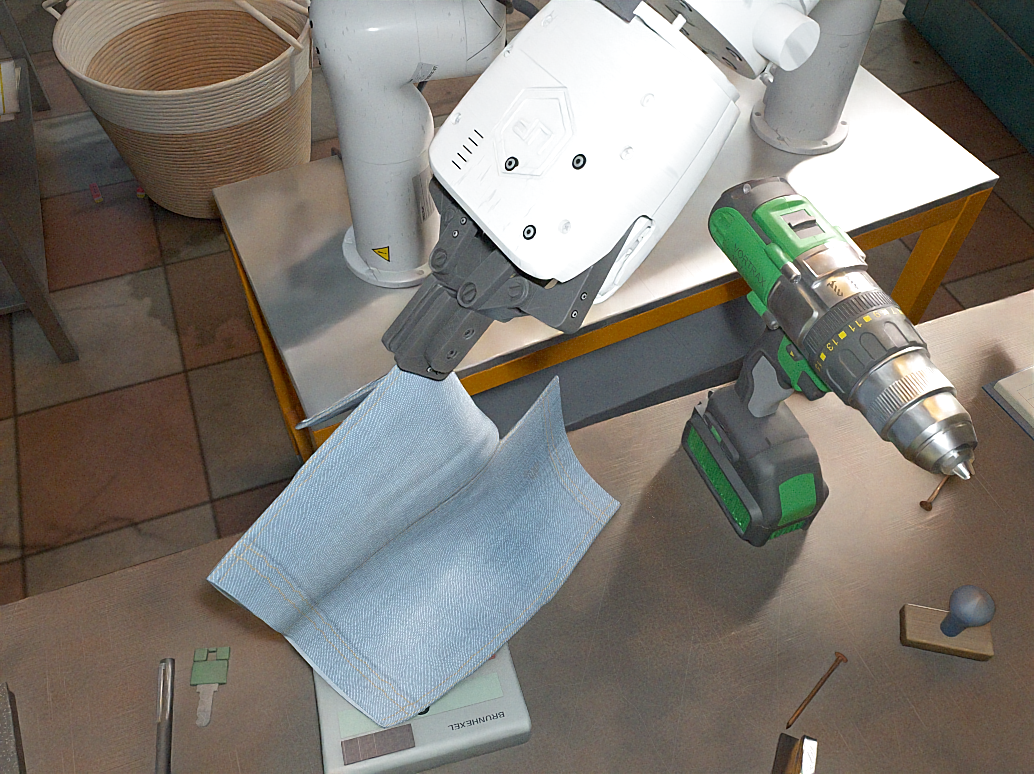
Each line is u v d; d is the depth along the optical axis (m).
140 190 1.945
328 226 1.042
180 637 0.597
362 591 0.564
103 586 0.618
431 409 0.436
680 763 0.554
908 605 0.603
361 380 0.904
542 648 0.597
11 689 0.574
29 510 1.503
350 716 0.547
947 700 0.581
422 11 0.771
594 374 1.295
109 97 1.650
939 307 1.832
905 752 0.561
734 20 0.323
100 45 1.881
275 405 1.647
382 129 0.839
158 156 1.769
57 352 1.671
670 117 0.324
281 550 0.417
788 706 0.577
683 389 1.313
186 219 1.949
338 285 0.984
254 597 0.421
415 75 0.807
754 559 0.641
